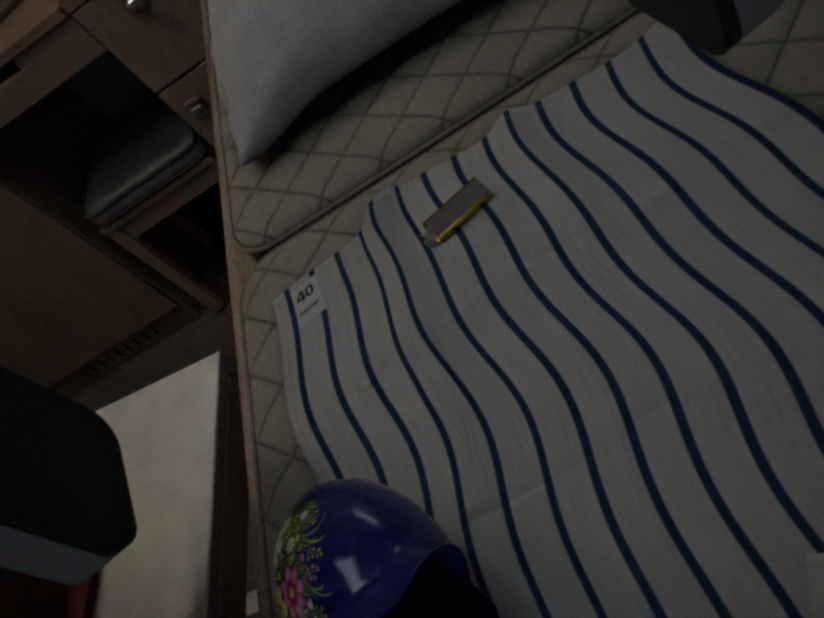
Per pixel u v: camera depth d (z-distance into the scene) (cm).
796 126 54.7
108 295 190.3
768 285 50.0
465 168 69.4
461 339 59.9
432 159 73.5
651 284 54.2
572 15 73.8
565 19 74.0
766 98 57.1
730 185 55.0
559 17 74.5
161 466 80.1
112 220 173.5
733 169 55.6
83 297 189.1
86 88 207.1
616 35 69.6
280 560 44.8
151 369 203.0
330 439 61.5
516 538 49.7
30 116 185.1
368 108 83.0
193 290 193.9
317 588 41.4
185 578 71.0
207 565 70.5
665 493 46.6
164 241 207.5
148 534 76.1
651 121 61.5
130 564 75.3
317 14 78.8
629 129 62.2
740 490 44.7
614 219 58.3
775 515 43.2
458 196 67.2
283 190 83.4
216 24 88.2
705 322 50.8
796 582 41.2
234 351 190.3
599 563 46.5
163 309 197.2
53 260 179.8
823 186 51.5
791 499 43.2
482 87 75.6
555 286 58.1
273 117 83.0
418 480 55.6
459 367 58.2
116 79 204.7
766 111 56.5
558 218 60.9
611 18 72.3
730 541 43.5
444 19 83.6
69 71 144.1
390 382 61.4
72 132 196.8
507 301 59.7
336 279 70.6
